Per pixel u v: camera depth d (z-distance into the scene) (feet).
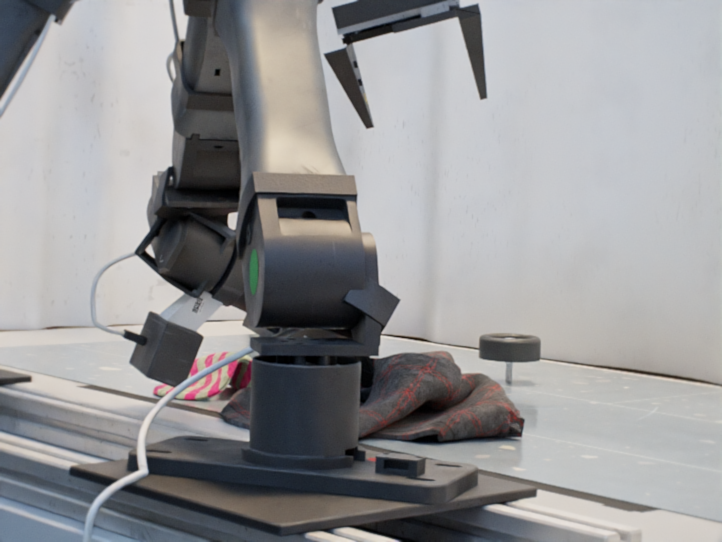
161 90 7.048
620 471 4.126
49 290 6.833
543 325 6.422
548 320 6.407
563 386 5.622
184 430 3.915
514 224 6.553
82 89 6.855
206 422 4.641
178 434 3.836
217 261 4.539
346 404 3.209
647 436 4.667
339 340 3.304
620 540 3.006
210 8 3.794
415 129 6.968
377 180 7.053
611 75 6.204
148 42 7.011
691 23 5.978
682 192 6.021
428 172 6.920
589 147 6.264
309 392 3.172
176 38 4.333
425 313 6.941
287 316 3.242
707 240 5.933
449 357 4.894
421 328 6.972
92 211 6.887
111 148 6.912
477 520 3.176
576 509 3.677
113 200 6.960
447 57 6.748
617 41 6.186
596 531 2.988
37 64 6.665
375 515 2.990
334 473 3.141
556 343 6.385
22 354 5.916
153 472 3.250
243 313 7.425
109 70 6.872
